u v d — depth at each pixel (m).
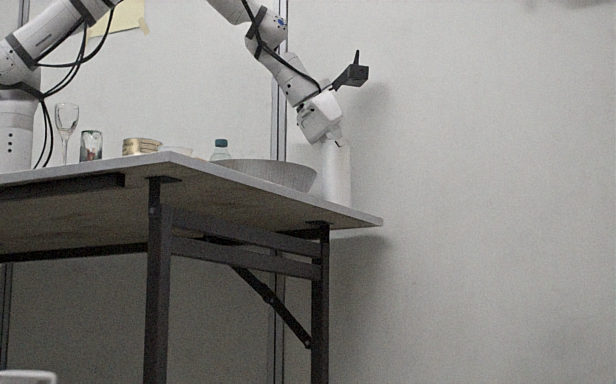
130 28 2.783
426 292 2.193
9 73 2.117
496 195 2.147
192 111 2.619
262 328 2.396
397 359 2.202
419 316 2.192
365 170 2.323
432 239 2.207
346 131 2.367
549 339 2.037
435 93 2.262
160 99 2.683
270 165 2.070
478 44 2.228
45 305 2.774
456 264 2.168
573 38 2.116
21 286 2.835
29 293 2.814
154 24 2.739
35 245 2.618
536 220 2.092
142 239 2.492
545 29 2.152
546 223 2.080
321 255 2.178
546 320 2.046
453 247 2.178
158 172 1.701
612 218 2.012
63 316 2.733
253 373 2.388
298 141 2.432
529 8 2.179
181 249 1.761
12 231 2.379
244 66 2.555
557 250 2.059
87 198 1.946
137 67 2.745
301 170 2.114
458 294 2.154
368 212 2.300
